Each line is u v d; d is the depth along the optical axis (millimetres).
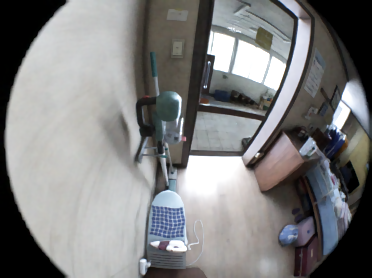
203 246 618
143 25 290
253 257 438
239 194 1039
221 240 659
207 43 399
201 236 698
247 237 646
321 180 551
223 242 640
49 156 68
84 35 66
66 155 116
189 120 784
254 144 1177
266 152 1081
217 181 1161
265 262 330
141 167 641
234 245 600
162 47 419
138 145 585
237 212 879
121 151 384
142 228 520
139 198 563
